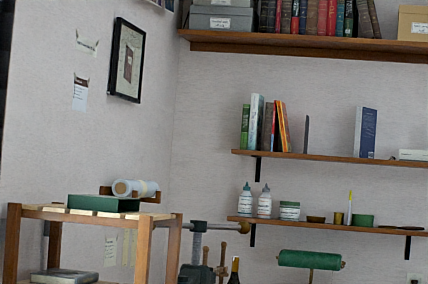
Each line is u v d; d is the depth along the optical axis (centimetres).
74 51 301.5
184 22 417.7
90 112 320.6
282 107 407.2
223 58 428.8
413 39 391.5
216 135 427.3
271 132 405.5
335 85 417.9
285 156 401.3
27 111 267.9
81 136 313.4
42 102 278.4
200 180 427.6
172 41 419.6
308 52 419.2
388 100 412.9
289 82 422.1
